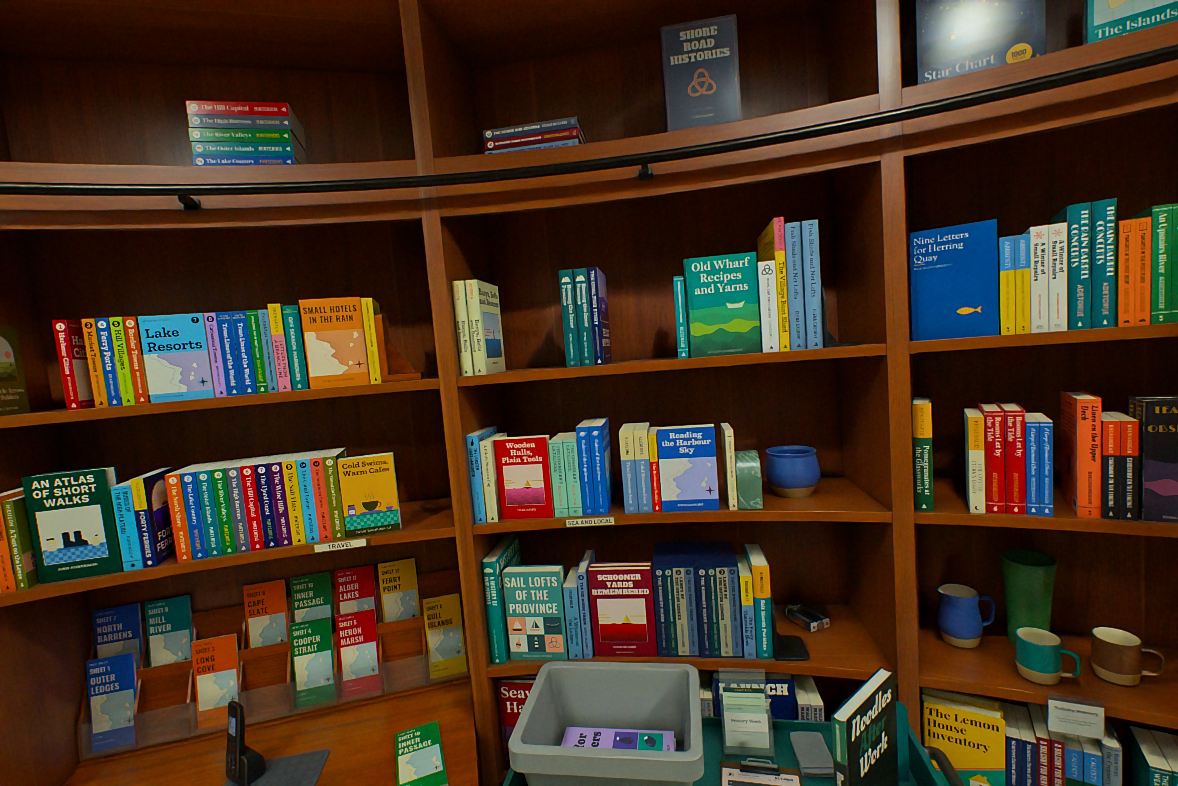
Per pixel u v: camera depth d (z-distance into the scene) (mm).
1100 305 1046
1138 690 1134
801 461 1357
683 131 1244
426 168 1291
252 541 1314
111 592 1491
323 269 1569
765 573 1332
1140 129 1189
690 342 1307
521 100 1586
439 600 1645
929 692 1309
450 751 1331
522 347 1661
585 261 1606
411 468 1667
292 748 1388
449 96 1417
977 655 1297
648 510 1363
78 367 1206
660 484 1418
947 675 1232
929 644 1357
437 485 1690
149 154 1446
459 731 1400
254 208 1251
